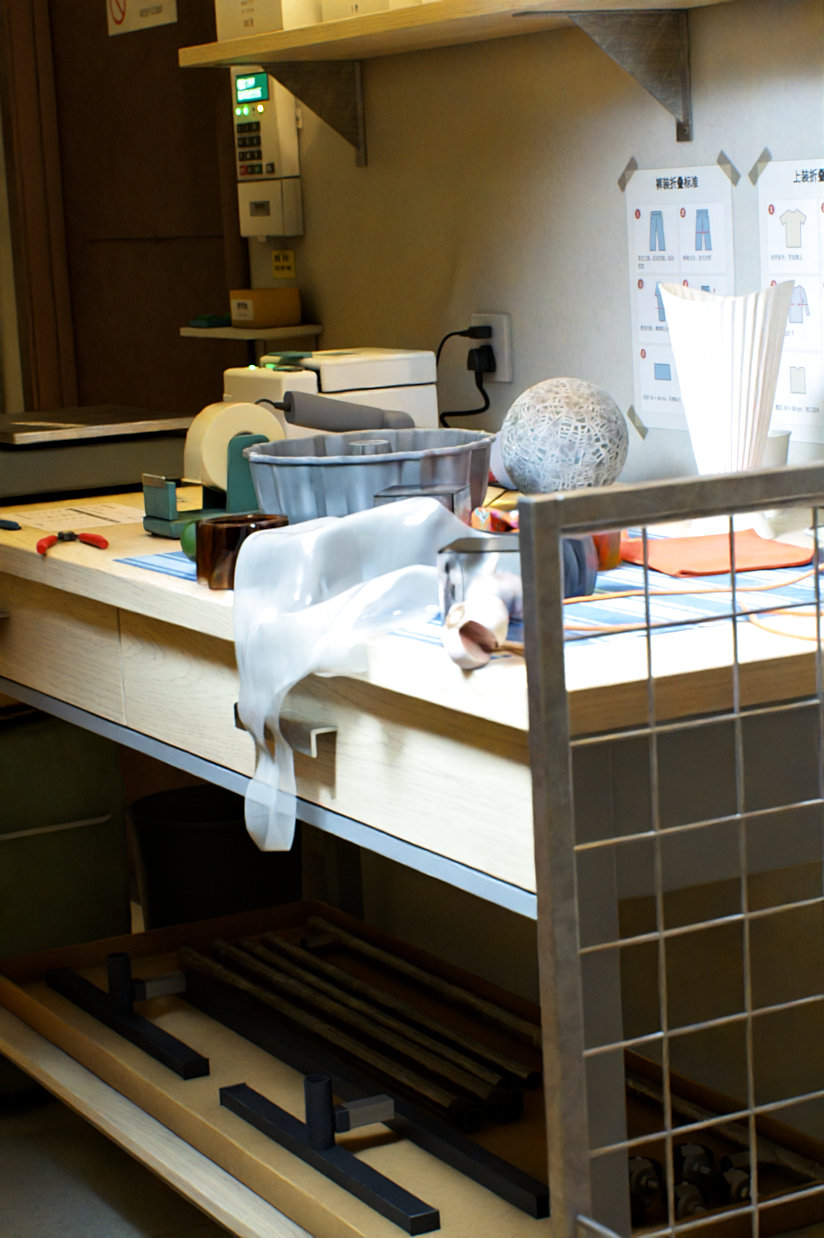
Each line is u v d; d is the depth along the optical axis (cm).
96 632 268.9
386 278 355.6
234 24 340.3
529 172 319.0
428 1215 258.0
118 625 263.4
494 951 352.4
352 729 217.9
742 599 216.1
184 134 425.9
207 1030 325.3
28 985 348.5
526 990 345.9
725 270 285.0
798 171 271.3
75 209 474.3
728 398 247.5
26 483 315.5
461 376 340.5
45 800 362.9
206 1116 294.7
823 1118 288.9
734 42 278.4
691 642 198.0
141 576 249.8
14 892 361.4
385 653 203.6
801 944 288.5
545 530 169.6
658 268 296.5
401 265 351.3
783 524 261.7
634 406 304.7
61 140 476.2
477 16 278.9
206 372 431.1
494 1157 270.6
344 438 279.1
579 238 310.8
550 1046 175.8
